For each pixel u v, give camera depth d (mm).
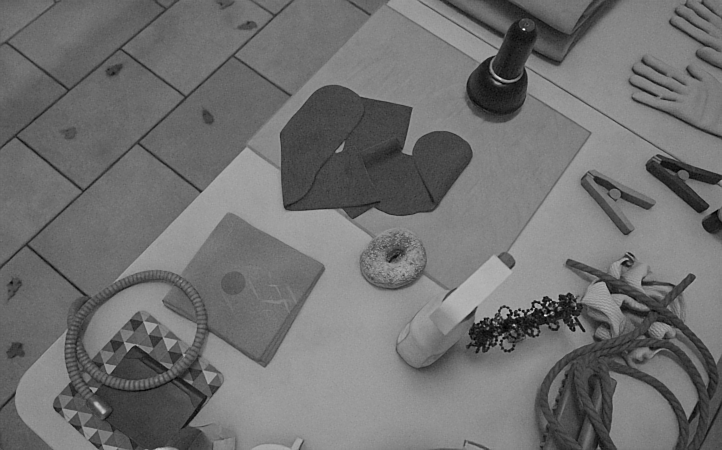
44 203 1577
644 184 846
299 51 1802
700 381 732
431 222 806
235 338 728
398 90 884
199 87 1739
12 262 1512
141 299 749
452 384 728
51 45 1767
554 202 828
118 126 1675
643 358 734
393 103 873
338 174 821
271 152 835
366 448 695
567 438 632
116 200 1591
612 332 718
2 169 1608
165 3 1847
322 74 889
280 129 850
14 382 1404
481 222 810
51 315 1467
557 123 876
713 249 813
